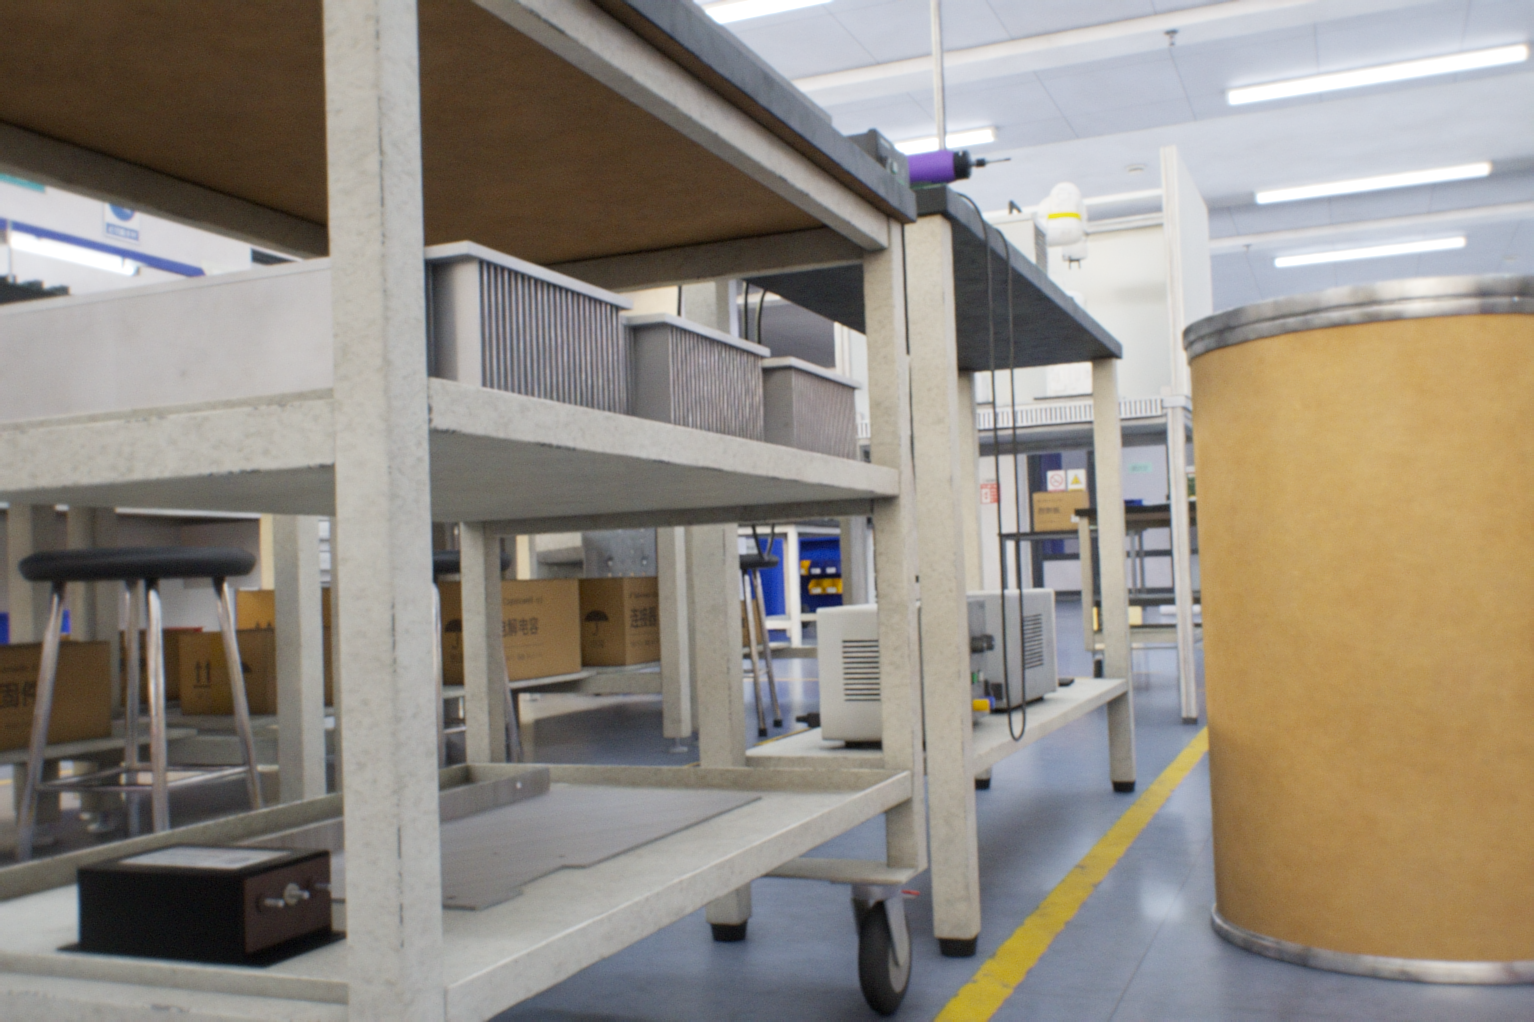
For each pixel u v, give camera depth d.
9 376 0.807
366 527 0.615
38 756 1.919
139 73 0.895
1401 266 11.279
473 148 1.071
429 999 0.618
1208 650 1.553
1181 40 6.095
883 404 1.310
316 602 2.224
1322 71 6.728
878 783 1.299
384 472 0.612
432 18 0.827
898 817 1.295
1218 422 1.505
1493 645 1.335
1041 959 1.463
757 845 0.959
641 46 0.862
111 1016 0.668
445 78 0.924
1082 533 4.767
